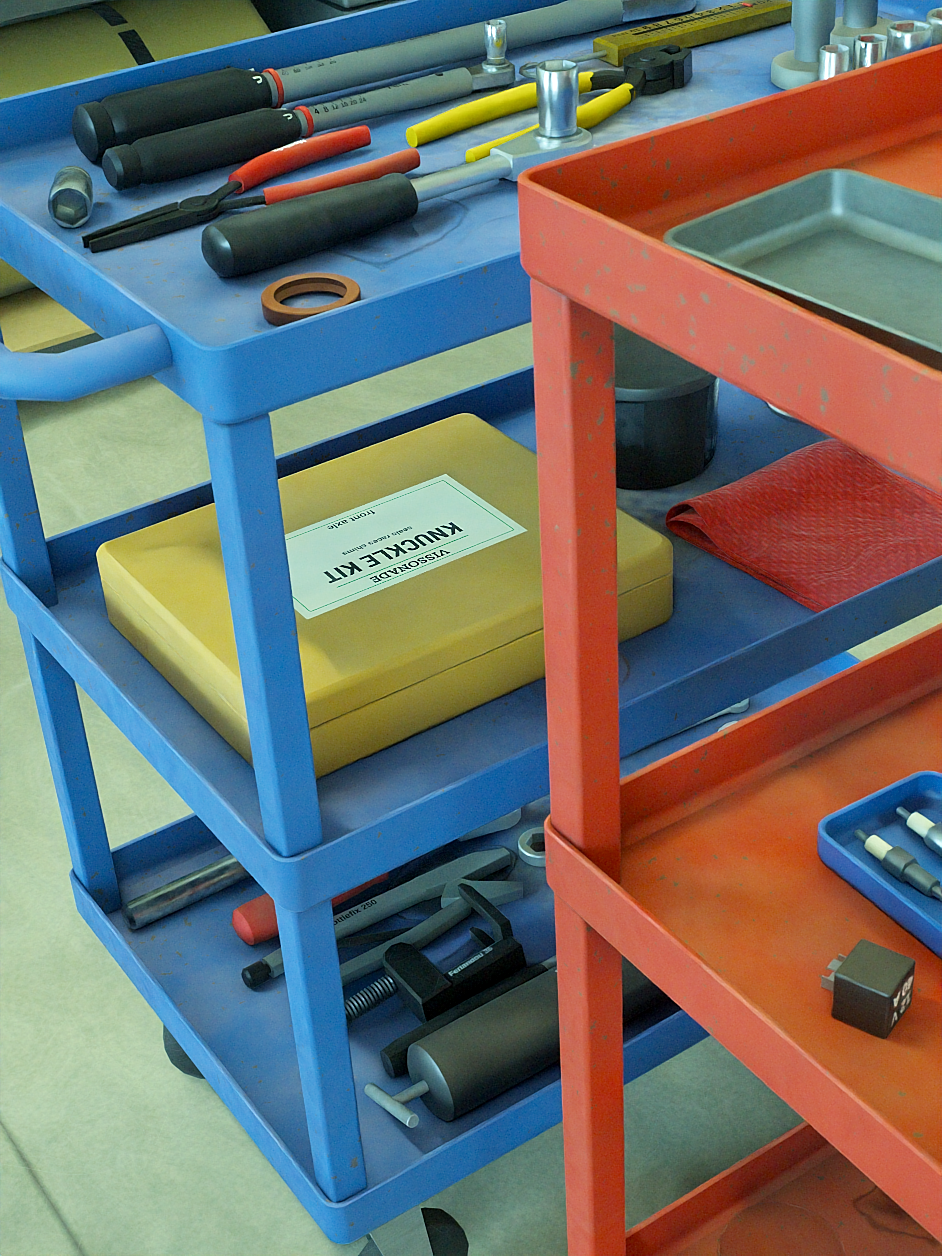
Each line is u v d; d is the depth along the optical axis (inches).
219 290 38.71
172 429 98.23
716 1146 57.60
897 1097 31.40
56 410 100.73
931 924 33.66
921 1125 30.88
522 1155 57.71
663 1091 59.51
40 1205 57.11
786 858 36.43
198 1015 53.50
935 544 50.76
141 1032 62.81
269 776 38.91
